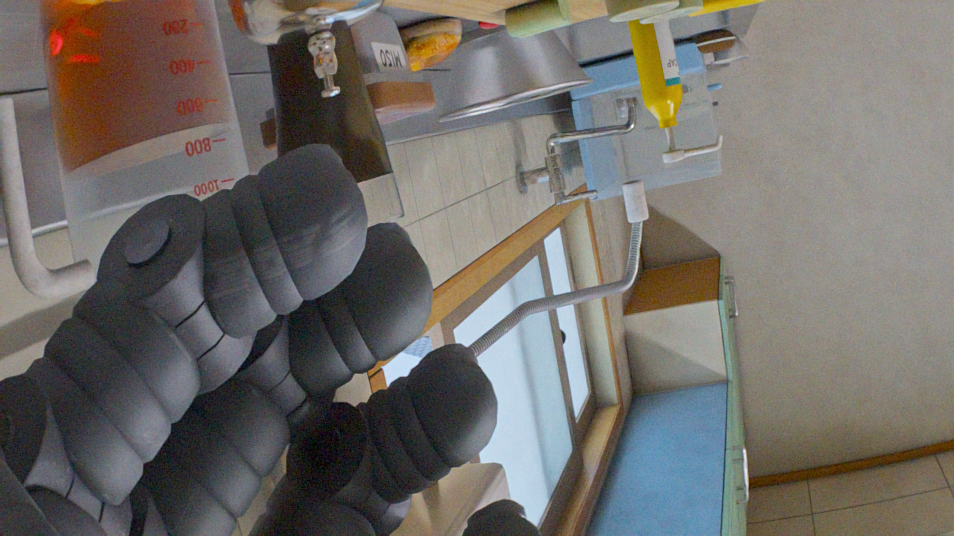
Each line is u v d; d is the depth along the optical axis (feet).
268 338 0.281
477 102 2.770
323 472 0.313
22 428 0.191
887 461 9.230
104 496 0.209
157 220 0.239
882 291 8.914
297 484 0.314
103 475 0.205
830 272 9.148
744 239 9.506
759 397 9.846
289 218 0.236
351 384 2.779
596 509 5.979
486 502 2.501
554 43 2.851
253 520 2.129
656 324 7.979
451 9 1.790
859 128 8.622
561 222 7.048
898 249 8.722
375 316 0.288
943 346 8.694
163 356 0.221
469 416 0.313
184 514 0.257
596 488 6.039
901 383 9.026
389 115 2.140
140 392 0.215
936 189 8.357
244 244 0.235
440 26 2.359
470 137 4.337
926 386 8.887
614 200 8.698
